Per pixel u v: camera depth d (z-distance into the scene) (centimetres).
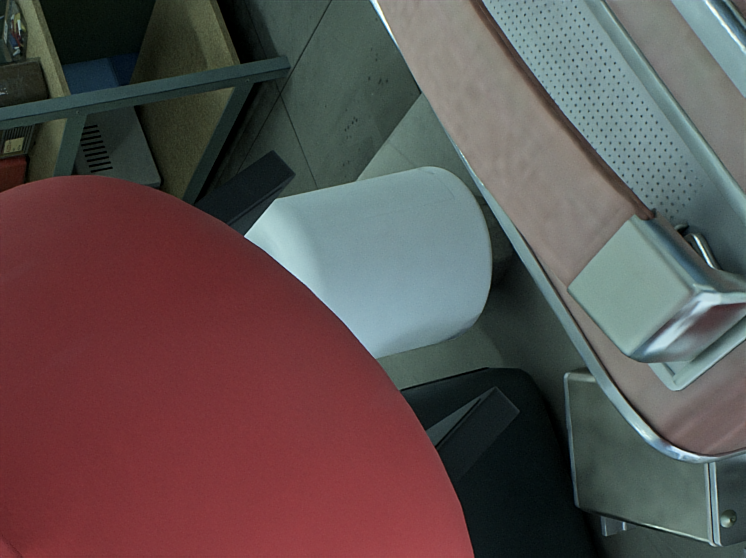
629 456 30.4
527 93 16.4
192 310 9.5
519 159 16.9
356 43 200.9
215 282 9.8
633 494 30.6
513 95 16.7
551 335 36.4
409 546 9.7
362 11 196.9
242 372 9.3
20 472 8.1
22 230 10.1
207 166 254.4
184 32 242.2
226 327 9.5
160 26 253.9
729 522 28.1
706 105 15.2
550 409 37.4
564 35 17.4
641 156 16.5
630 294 15.9
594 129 17.2
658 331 15.7
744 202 15.0
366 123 203.8
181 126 256.0
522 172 17.0
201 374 9.1
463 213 35.1
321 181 224.1
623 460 30.6
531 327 37.3
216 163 270.1
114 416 8.6
